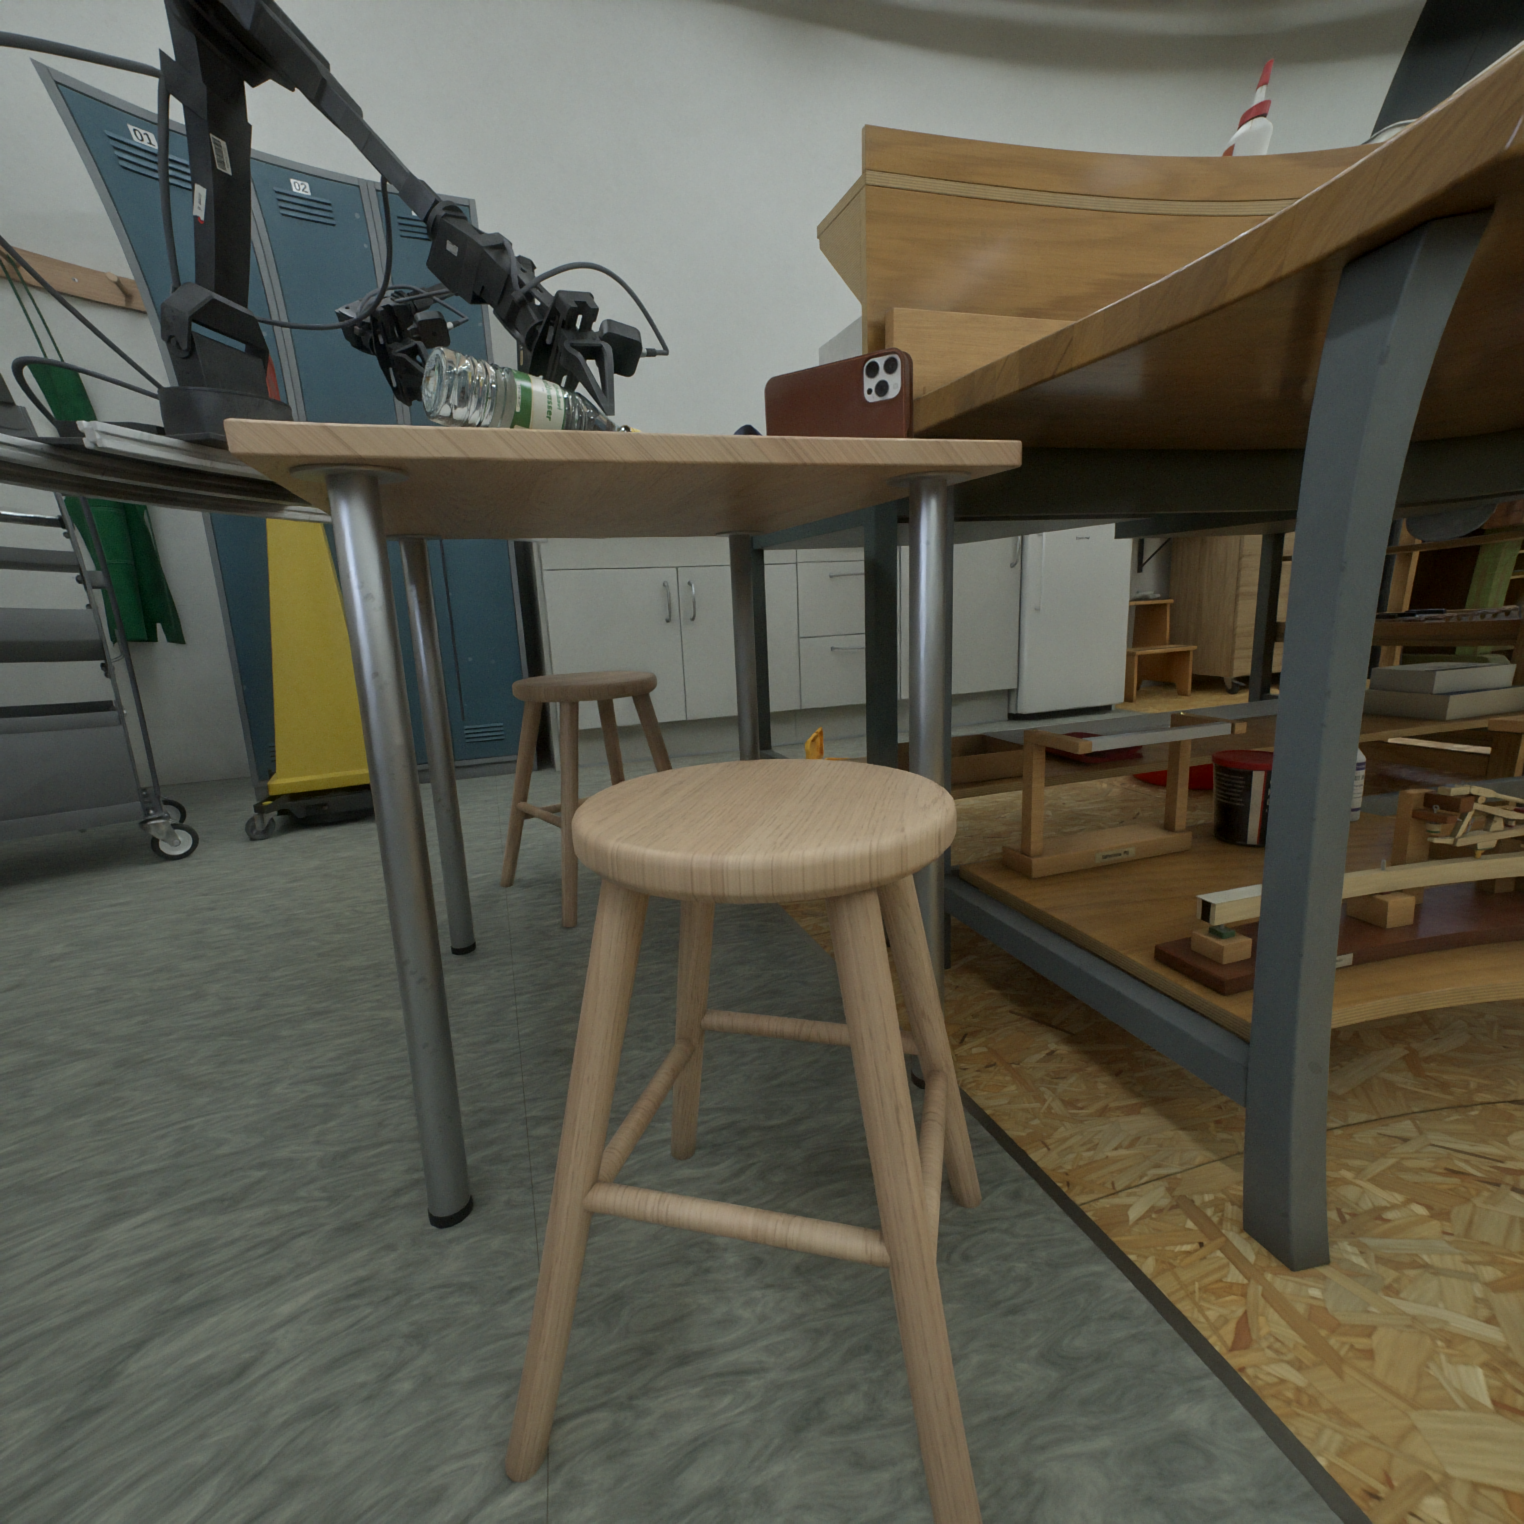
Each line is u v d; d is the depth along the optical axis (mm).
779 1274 719
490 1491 580
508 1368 651
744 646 1480
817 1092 973
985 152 1147
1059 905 1050
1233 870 1148
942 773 897
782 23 3225
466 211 2536
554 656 2778
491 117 2951
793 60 3257
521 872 1818
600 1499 567
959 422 1020
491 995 1254
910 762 903
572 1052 1085
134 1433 668
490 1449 601
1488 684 1805
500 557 2740
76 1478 656
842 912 501
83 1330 754
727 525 1298
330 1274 753
